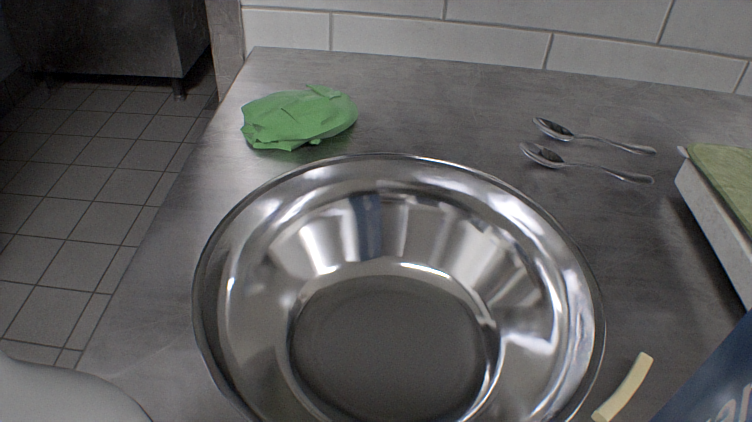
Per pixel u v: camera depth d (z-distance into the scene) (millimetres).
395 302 350
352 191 358
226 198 425
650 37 644
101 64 2126
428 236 363
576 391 222
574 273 287
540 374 274
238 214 299
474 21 652
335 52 653
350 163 346
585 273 278
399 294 355
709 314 355
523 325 310
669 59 662
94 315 1383
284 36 682
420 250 364
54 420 123
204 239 387
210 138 491
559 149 510
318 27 671
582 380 227
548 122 534
